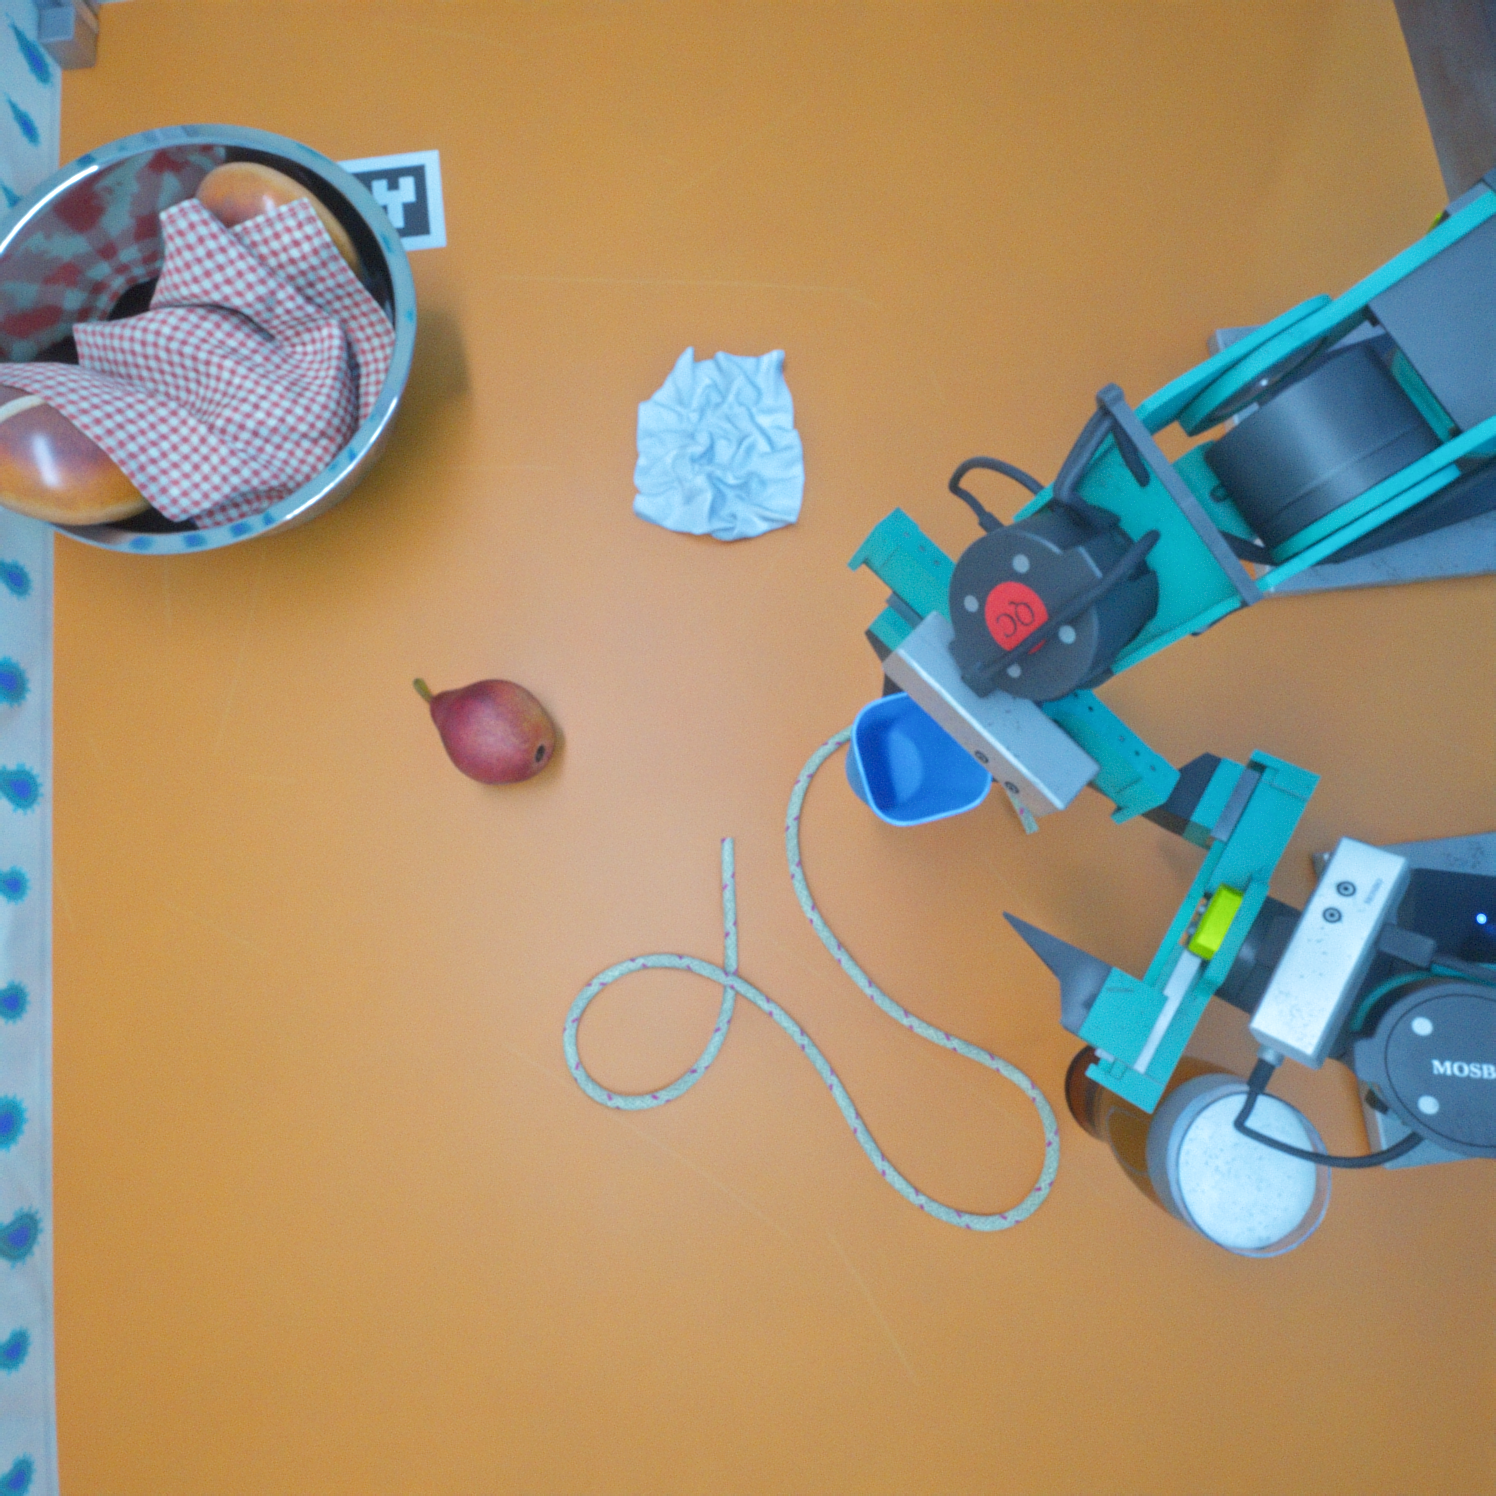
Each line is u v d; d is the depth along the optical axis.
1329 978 0.342
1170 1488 0.533
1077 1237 0.554
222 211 0.521
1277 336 0.269
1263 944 0.393
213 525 0.540
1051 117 0.671
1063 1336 0.545
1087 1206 0.556
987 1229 0.547
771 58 0.677
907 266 0.652
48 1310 0.539
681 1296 0.547
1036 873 0.587
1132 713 0.603
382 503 0.621
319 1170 0.556
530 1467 0.532
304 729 0.597
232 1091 0.562
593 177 0.660
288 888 0.581
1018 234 0.656
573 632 0.608
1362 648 0.611
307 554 0.615
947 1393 0.540
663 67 0.675
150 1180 0.554
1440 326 0.258
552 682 0.603
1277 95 0.676
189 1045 0.566
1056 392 0.638
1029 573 0.296
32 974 0.557
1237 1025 0.573
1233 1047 0.571
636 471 0.620
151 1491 0.528
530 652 0.606
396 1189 0.554
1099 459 0.299
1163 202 0.661
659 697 0.602
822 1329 0.544
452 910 0.580
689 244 0.653
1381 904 0.343
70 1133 0.558
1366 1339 0.546
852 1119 0.555
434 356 0.638
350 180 0.536
